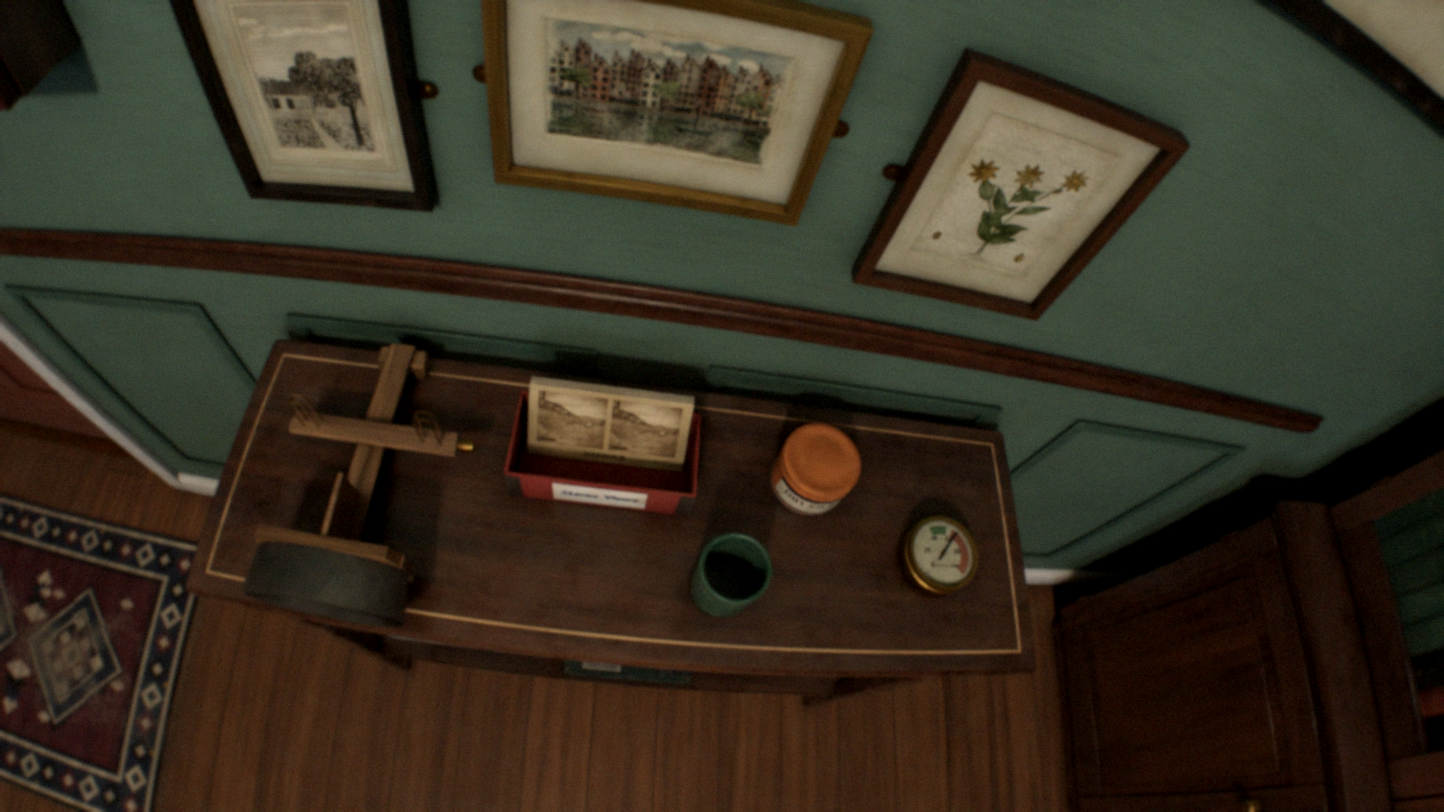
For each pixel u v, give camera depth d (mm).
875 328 710
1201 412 845
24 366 985
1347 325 648
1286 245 547
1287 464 1024
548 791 1197
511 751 1220
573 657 624
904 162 518
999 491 825
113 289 647
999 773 1393
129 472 1266
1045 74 428
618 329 740
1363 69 358
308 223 576
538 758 1226
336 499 555
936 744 1405
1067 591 1678
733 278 659
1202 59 391
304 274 622
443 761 1176
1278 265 575
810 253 623
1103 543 1417
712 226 595
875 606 714
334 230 588
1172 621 1157
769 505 748
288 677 1170
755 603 688
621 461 726
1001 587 757
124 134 445
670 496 672
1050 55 413
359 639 955
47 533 1123
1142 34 384
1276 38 359
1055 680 1541
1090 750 1306
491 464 700
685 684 1167
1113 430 905
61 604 1064
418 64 431
